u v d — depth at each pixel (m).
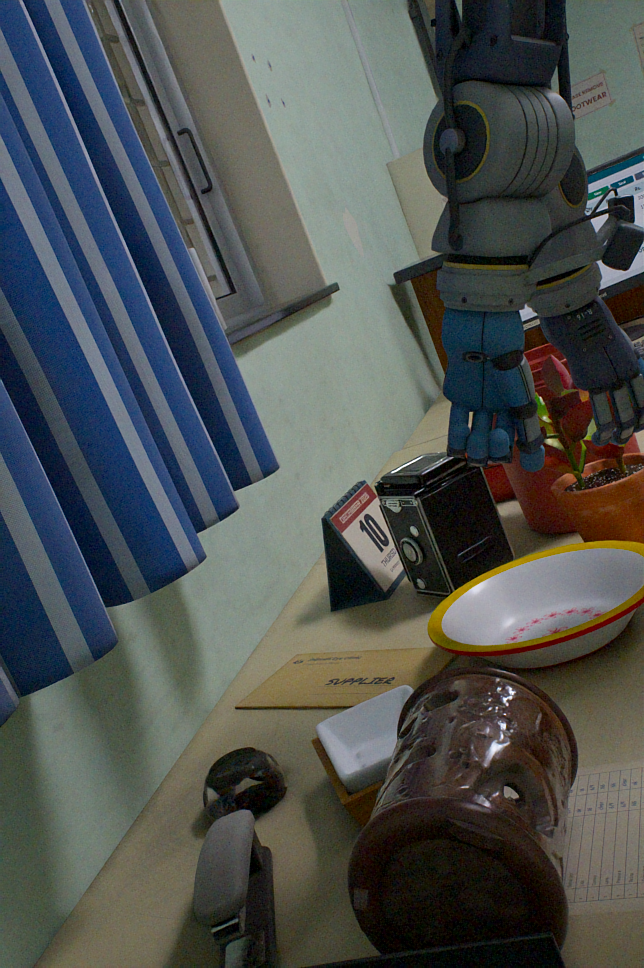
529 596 1.030
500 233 0.658
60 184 0.858
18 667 0.623
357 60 2.954
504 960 0.520
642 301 2.540
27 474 0.626
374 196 2.656
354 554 1.239
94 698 0.941
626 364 0.905
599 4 6.642
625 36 6.656
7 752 0.821
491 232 0.657
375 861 0.562
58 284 0.741
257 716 1.053
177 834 0.881
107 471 0.742
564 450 1.086
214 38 1.948
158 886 0.814
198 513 0.906
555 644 0.850
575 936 0.593
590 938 0.588
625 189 2.246
